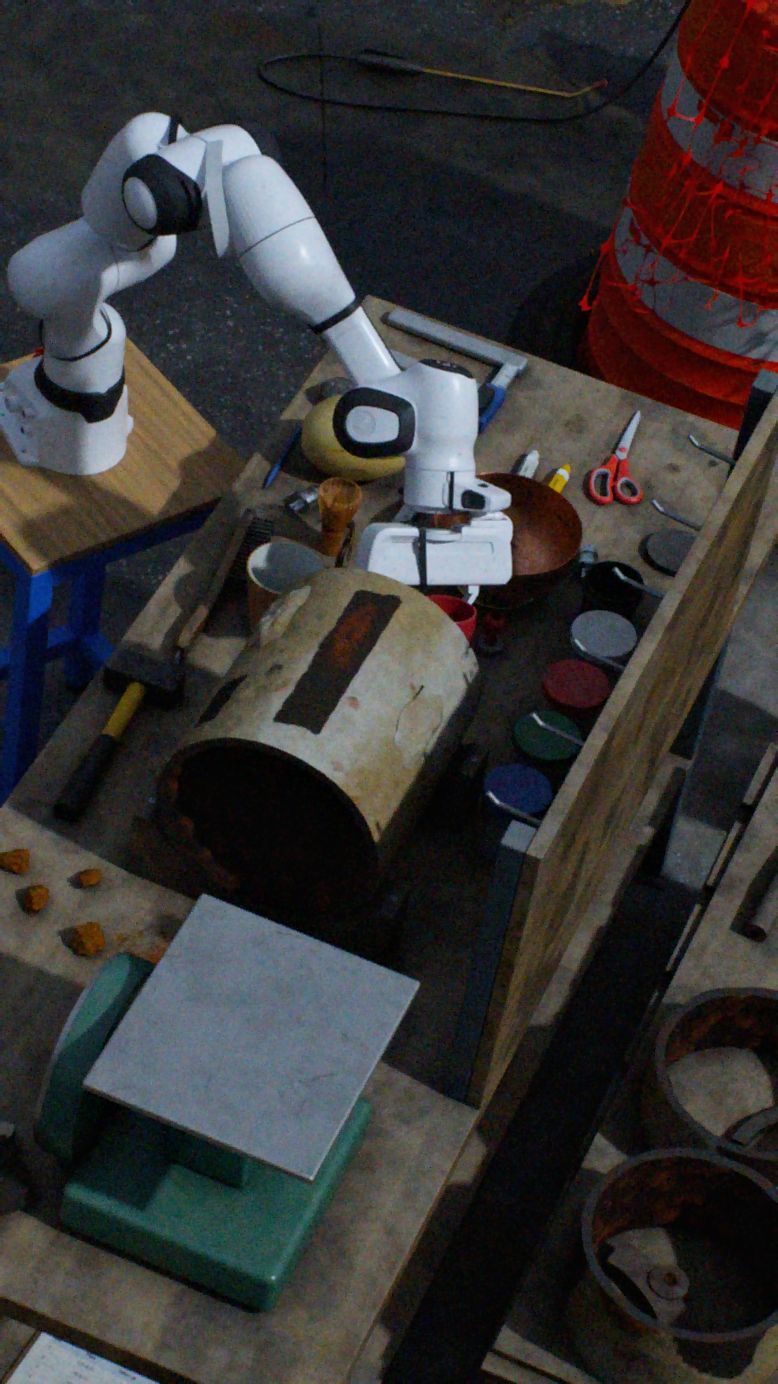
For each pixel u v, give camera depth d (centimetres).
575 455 483.5
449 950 415.0
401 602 412.3
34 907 409.2
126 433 490.6
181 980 369.4
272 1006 368.5
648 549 469.6
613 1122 454.2
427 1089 399.5
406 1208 387.1
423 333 496.5
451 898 421.0
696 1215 439.9
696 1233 442.8
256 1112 358.2
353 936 408.2
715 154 574.0
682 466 484.9
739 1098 460.0
